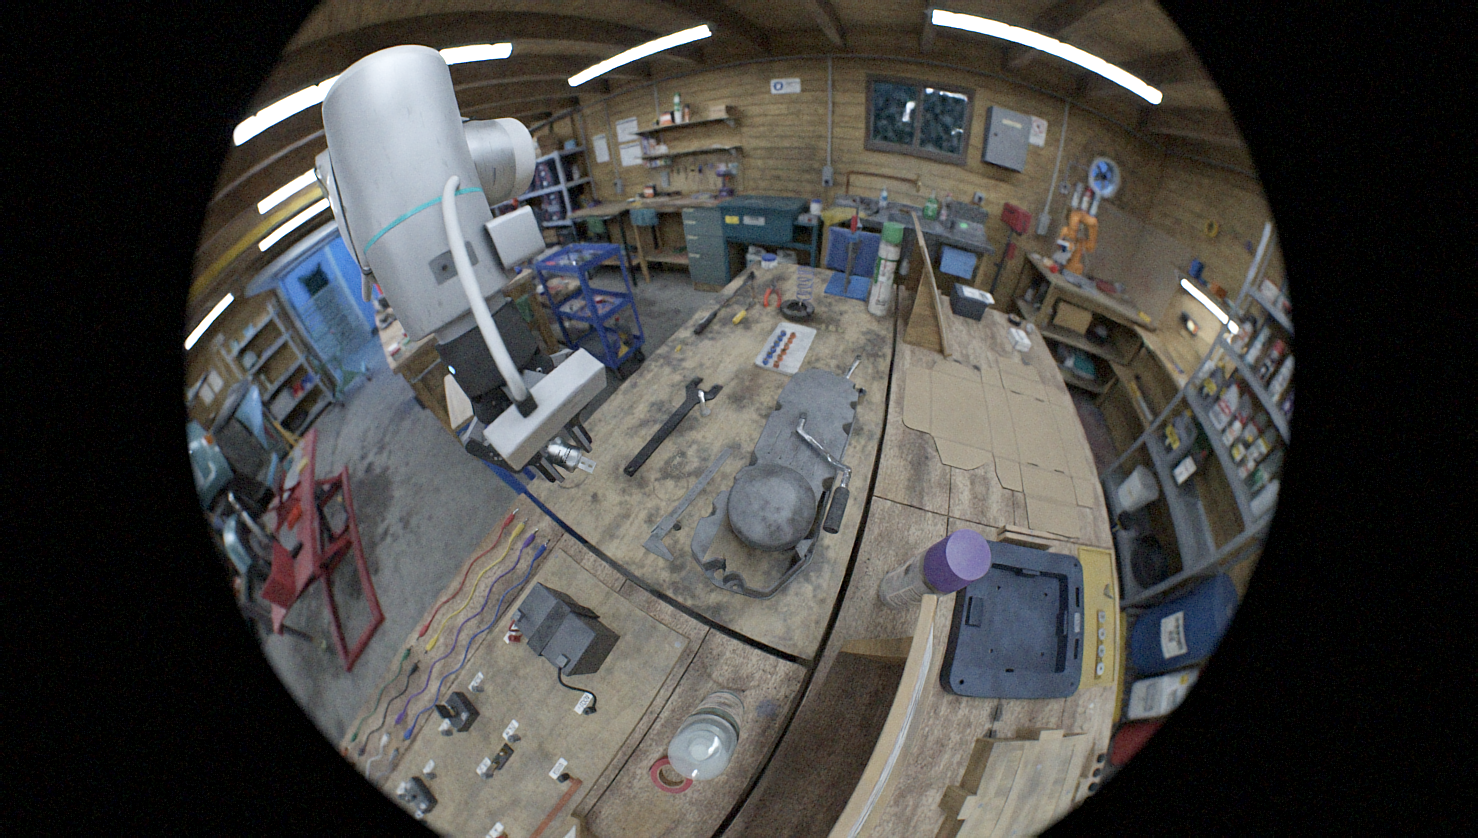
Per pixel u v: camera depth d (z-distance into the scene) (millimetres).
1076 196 1155
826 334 838
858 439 568
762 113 1996
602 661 270
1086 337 1382
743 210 2134
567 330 2247
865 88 1557
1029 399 585
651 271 3516
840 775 153
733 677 278
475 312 113
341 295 2585
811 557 387
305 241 924
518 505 474
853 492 484
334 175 65
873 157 1882
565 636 243
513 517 448
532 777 112
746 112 2036
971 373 676
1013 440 507
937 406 607
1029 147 1226
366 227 84
